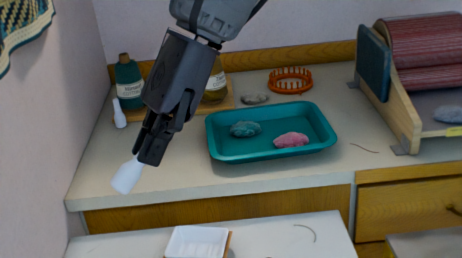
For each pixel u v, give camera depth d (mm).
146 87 614
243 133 1153
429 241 985
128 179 608
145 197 1012
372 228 1140
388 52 1064
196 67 564
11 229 763
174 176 1046
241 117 1224
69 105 1111
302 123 1198
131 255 952
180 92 563
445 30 1147
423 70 1135
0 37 744
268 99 1346
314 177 1009
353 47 1521
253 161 1065
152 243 978
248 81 1470
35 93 917
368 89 1275
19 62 859
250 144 1130
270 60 1528
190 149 1142
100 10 1433
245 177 1019
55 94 1026
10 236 757
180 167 1076
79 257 960
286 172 1022
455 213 1099
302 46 1510
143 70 1522
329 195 1107
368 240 1160
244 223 1007
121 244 983
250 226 997
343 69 1487
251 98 1321
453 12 1185
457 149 1041
